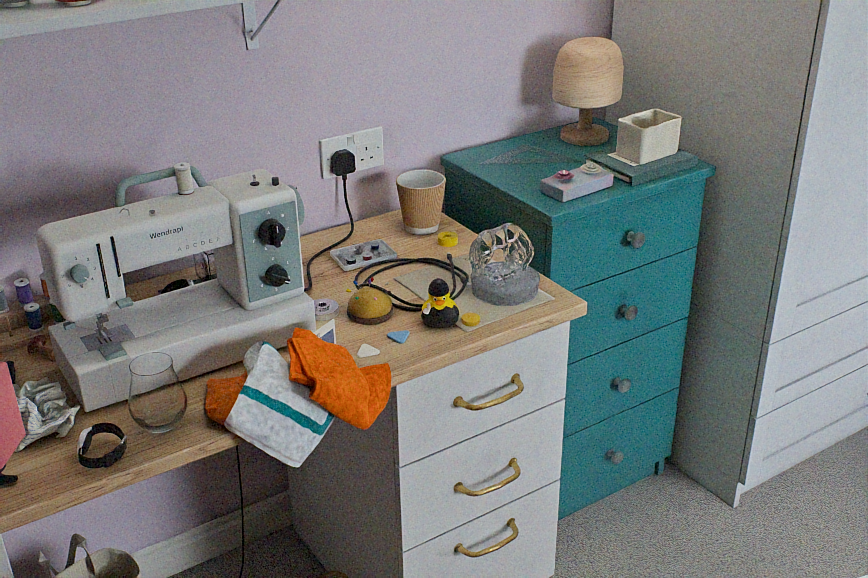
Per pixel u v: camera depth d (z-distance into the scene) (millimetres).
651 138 2063
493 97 2243
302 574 2264
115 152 1813
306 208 2088
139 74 1780
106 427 1478
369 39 2009
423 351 1687
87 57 1719
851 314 2333
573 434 2250
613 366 2229
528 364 1839
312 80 1975
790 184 2026
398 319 1781
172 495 2196
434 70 2126
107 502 2109
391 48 2045
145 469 1437
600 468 2360
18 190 1745
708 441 2445
